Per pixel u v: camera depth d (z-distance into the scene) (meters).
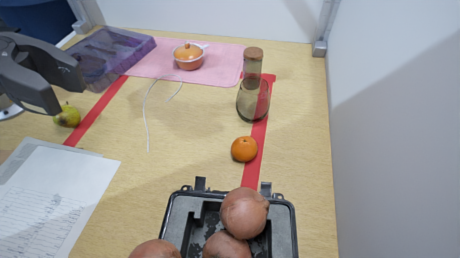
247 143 0.486
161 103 0.645
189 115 0.612
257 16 0.780
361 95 0.403
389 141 0.291
